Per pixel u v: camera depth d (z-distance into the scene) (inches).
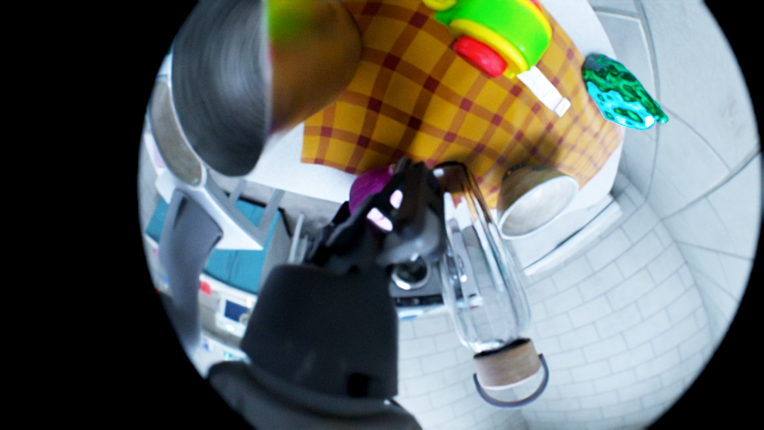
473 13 2.66
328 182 7.24
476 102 6.37
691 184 7.48
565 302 51.91
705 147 3.51
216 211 7.21
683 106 4.21
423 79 5.32
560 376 36.85
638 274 32.11
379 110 5.65
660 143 10.54
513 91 6.28
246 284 22.74
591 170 12.19
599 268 45.41
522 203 10.35
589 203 17.57
